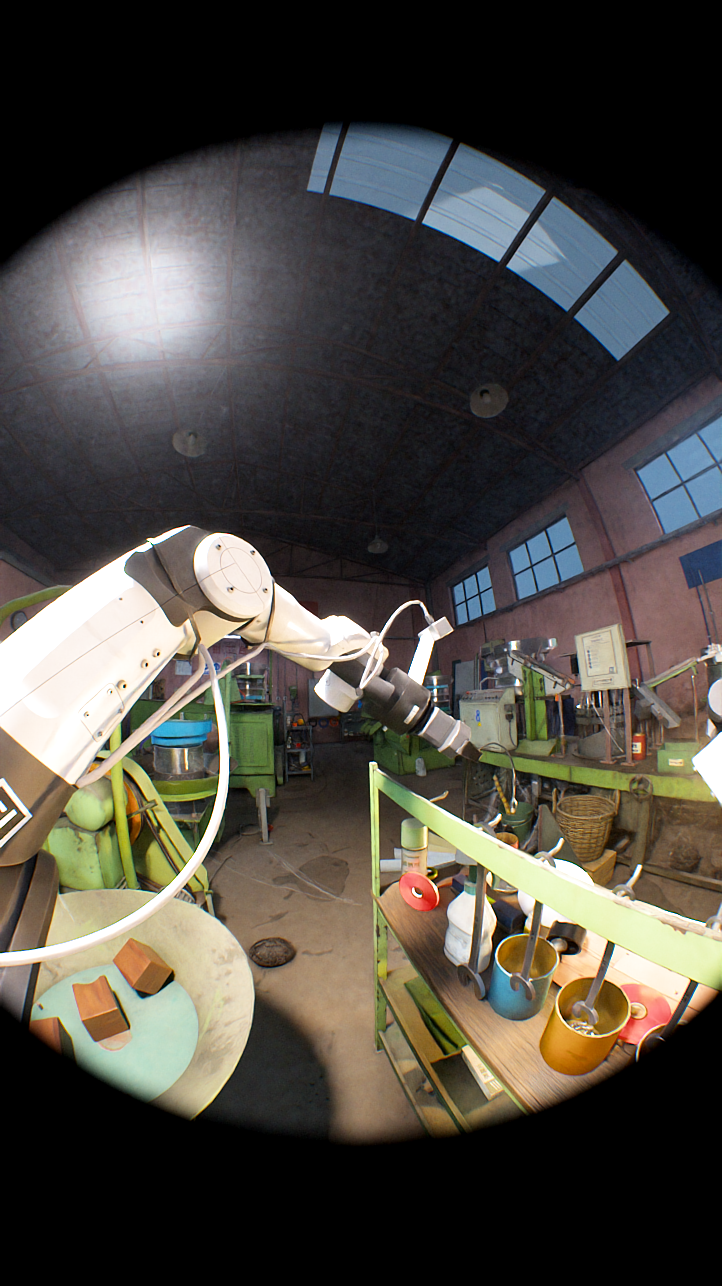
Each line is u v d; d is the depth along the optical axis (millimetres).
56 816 82
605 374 2022
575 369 2206
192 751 1379
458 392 3051
